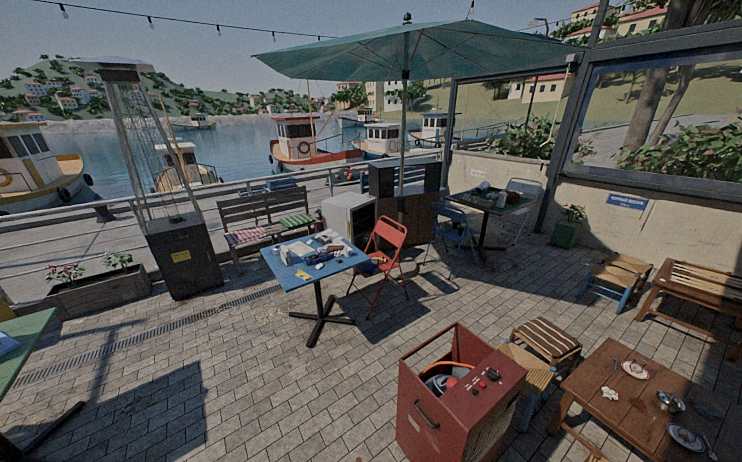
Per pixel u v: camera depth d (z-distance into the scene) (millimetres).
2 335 1387
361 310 2542
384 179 3239
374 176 3243
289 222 3403
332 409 1706
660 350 2036
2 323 1490
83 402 1761
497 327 2296
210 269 2824
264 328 2367
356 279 3011
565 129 3326
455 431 985
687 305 2473
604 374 1411
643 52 2619
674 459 1068
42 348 2234
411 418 1263
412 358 2037
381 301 2653
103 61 1902
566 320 2347
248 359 2073
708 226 2638
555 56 2013
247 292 2852
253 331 2338
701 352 2009
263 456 1483
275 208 3502
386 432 1575
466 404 1004
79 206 2560
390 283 2923
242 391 1835
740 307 1833
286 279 1800
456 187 5090
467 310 2499
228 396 1805
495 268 3131
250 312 2563
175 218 2640
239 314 2542
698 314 2365
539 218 3867
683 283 2081
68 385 1915
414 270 3042
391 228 2423
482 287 2810
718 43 2258
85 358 2123
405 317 2439
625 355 1513
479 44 2162
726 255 2592
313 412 1692
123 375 1976
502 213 2784
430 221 3597
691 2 4211
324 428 1605
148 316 2554
